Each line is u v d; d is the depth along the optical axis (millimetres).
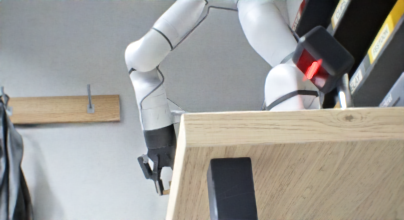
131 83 2421
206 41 2533
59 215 2181
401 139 718
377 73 1279
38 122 2301
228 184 706
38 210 2181
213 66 2487
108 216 2196
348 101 1192
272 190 832
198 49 2513
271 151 716
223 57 2509
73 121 2317
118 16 2542
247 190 705
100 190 2232
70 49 2457
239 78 2476
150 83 1542
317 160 751
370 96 1367
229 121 705
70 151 2282
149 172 1630
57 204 2196
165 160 1586
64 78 2402
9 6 2512
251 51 2533
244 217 692
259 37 1431
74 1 2551
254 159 733
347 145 718
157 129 1549
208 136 695
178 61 2482
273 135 703
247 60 2514
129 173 2269
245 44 2544
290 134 705
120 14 2546
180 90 2429
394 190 873
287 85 1291
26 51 2435
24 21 2490
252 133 701
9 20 2485
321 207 914
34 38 2462
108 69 2437
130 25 2529
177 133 2352
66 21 2508
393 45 1189
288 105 1278
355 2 1377
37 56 2430
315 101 1322
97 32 2501
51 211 2184
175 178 815
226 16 2592
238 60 2510
